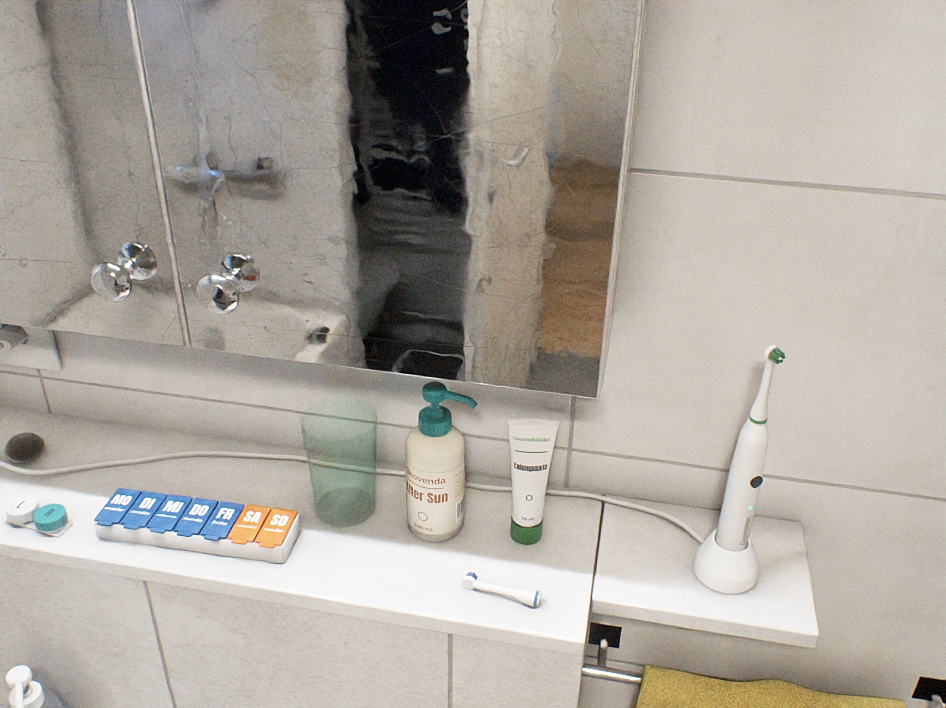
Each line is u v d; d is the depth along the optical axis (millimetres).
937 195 727
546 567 853
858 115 708
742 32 695
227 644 891
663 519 913
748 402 858
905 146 713
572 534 892
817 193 745
